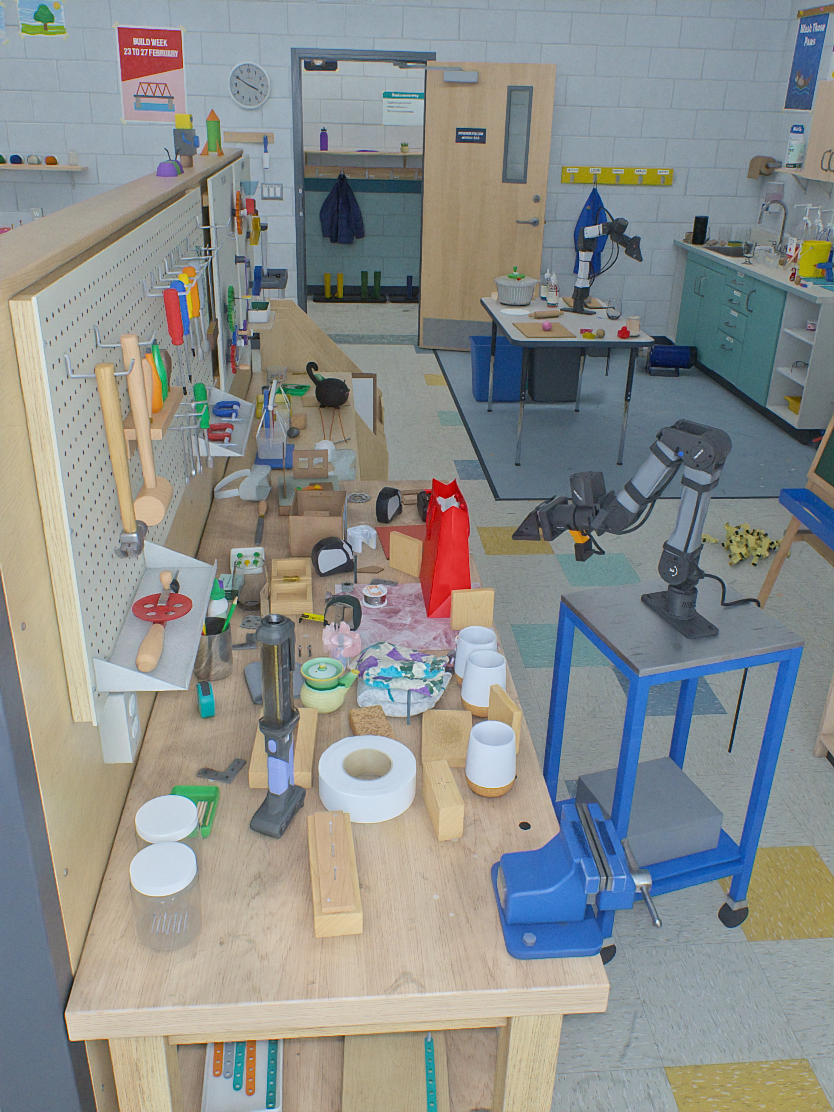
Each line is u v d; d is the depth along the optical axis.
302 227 7.178
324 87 8.772
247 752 1.630
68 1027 1.169
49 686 1.124
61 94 6.682
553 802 2.333
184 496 2.161
